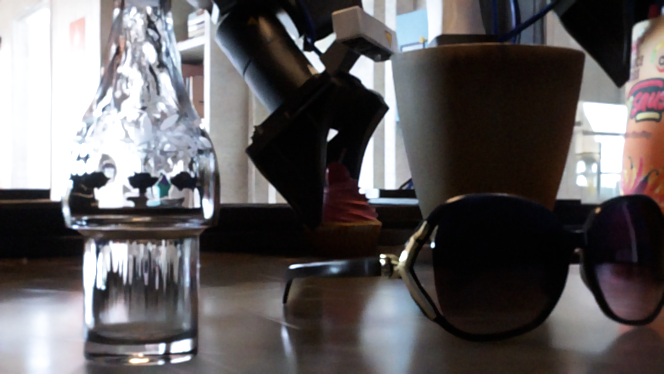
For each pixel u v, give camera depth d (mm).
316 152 785
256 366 310
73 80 5524
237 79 3464
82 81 5377
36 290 531
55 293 517
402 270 356
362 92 837
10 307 457
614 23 797
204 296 505
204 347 346
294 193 799
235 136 3460
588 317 429
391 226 961
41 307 457
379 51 828
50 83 5913
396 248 919
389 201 1029
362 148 863
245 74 849
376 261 372
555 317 429
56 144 5830
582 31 816
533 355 332
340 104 790
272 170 807
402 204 999
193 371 301
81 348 343
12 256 780
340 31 788
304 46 869
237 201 3465
